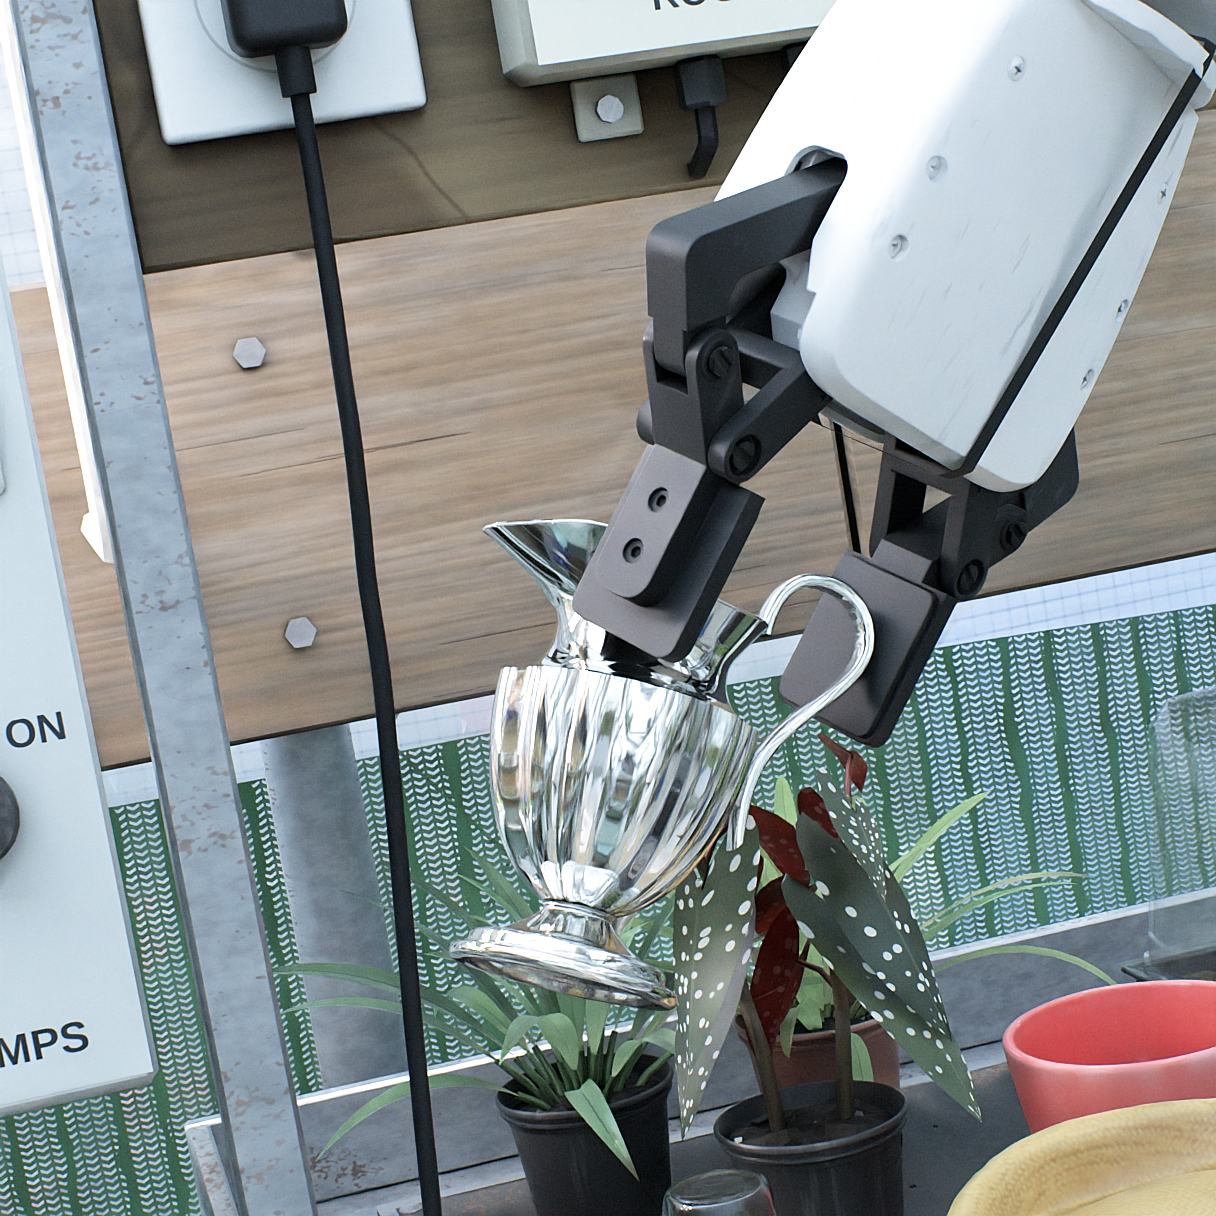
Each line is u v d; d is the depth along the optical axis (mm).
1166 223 1363
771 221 527
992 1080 1281
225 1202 1144
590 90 835
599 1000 583
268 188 818
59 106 790
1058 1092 994
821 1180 1024
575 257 1291
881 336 539
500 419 1288
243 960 823
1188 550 1381
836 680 599
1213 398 1377
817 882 1020
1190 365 1373
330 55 810
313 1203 836
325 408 1268
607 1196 1121
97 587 1249
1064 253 565
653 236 521
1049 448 595
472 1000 1211
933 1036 1005
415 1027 804
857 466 1334
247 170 816
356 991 1341
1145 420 1369
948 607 598
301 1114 1280
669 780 550
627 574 542
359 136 824
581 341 1295
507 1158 1309
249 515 1263
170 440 807
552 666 560
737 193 534
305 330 1263
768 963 1066
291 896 1346
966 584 605
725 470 533
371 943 1345
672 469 543
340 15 787
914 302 540
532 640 1301
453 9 827
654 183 847
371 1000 1156
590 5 791
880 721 598
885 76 537
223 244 816
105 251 796
